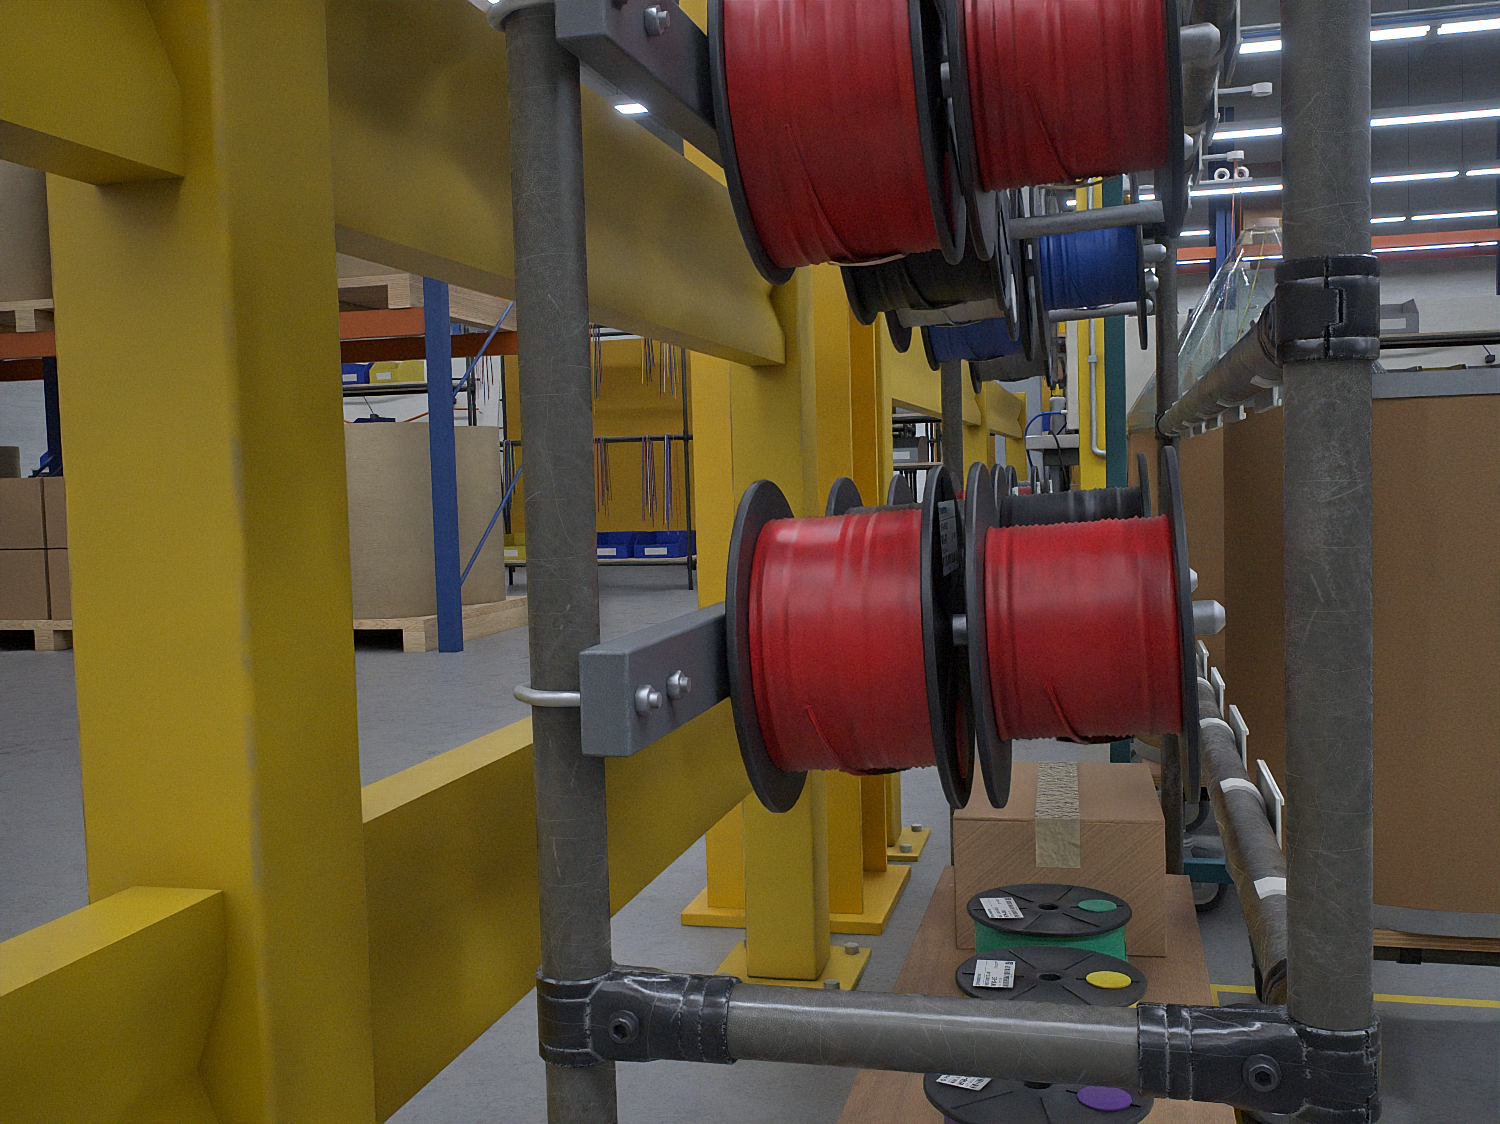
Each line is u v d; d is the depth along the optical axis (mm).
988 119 615
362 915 764
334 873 737
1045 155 627
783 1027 525
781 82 605
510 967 997
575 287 533
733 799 1583
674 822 1371
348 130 814
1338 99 457
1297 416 471
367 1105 767
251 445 671
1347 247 460
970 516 612
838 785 2169
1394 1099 1539
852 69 597
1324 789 472
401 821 848
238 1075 683
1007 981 1222
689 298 1443
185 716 677
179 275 662
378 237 831
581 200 536
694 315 1460
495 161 1037
